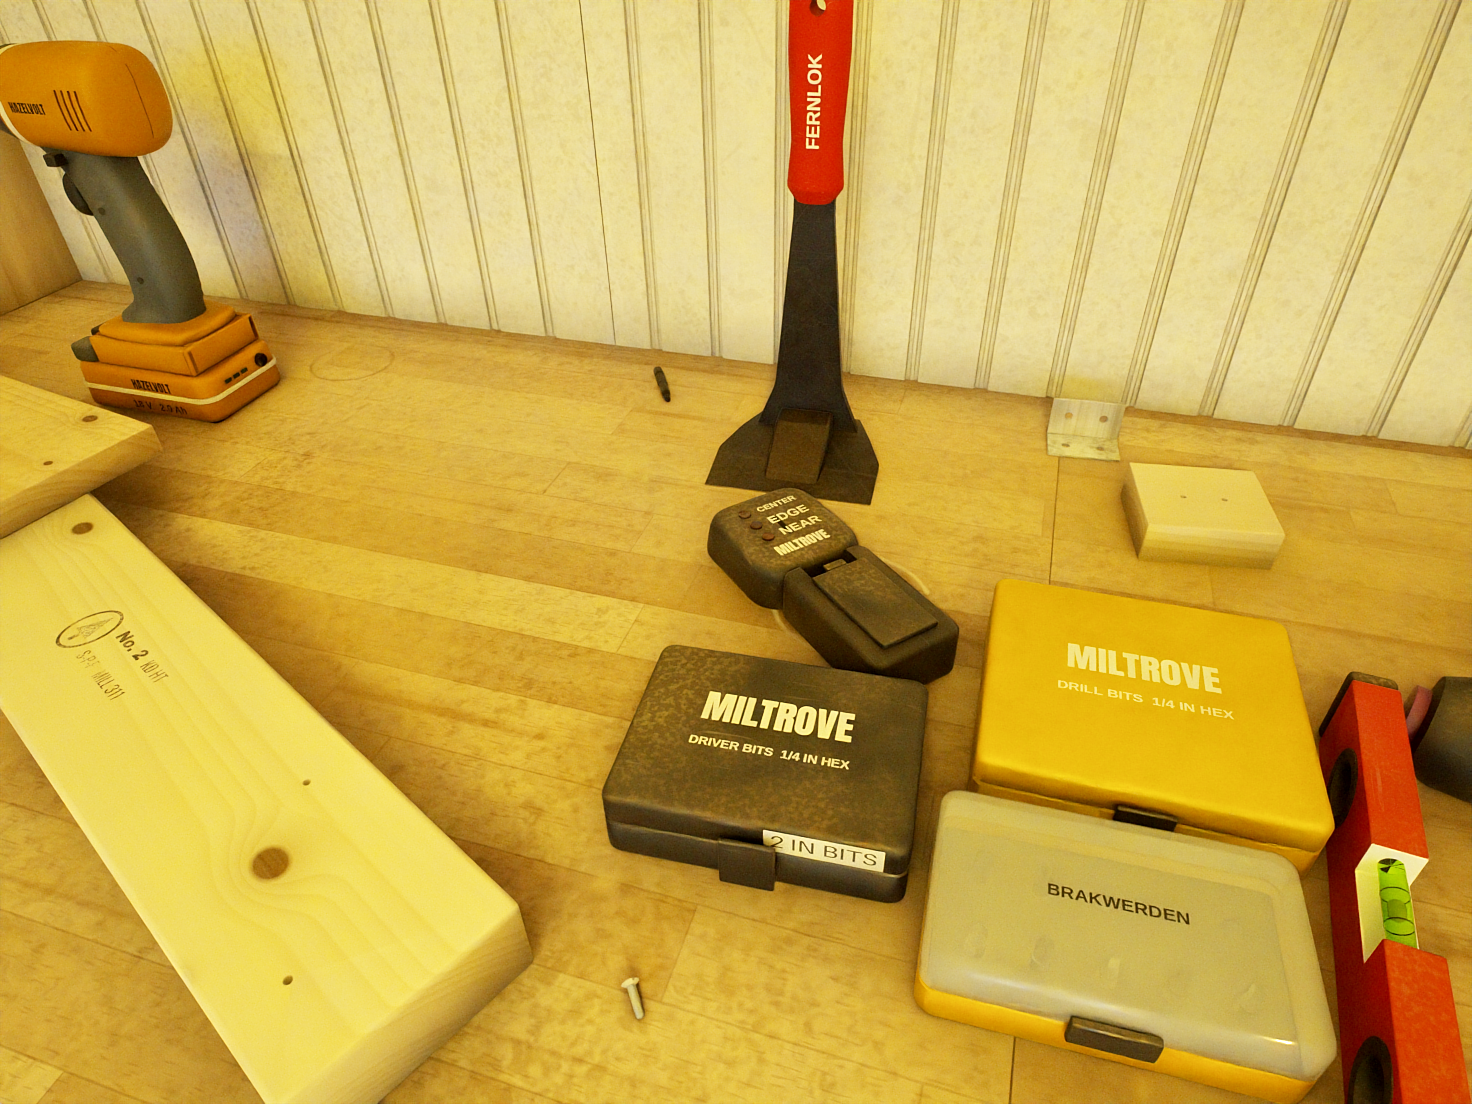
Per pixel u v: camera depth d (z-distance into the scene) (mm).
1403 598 494
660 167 659
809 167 518
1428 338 578
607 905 361
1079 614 436
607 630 486
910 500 574
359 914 318
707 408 671
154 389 658
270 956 307
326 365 737
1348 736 381
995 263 632
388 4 648
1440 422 604
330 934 312
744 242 673
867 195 628
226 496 592
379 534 557
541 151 678
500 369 726
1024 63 558
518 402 683
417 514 572
